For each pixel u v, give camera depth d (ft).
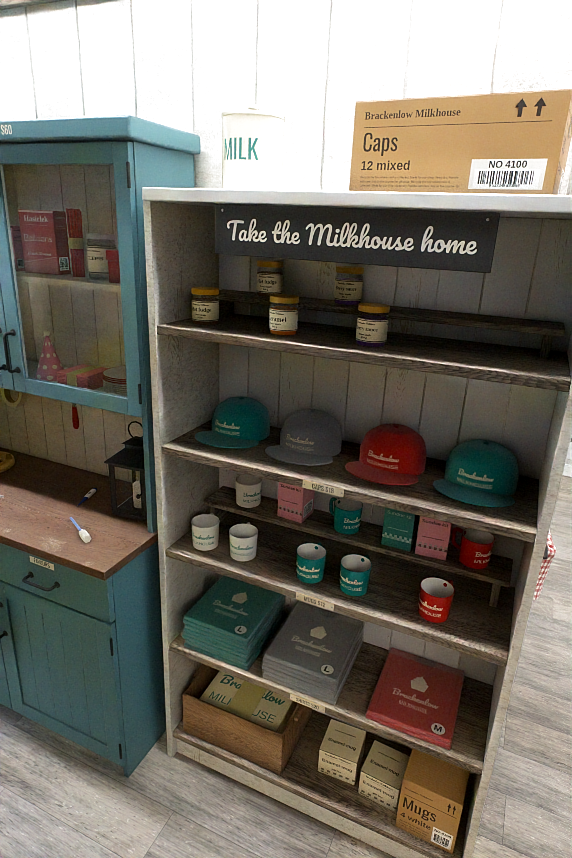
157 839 5.551
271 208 3.942
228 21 4.774
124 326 4.970
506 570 4.849
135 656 5.834
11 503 6.197
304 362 5.326
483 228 3.415
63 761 6.301
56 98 5.722
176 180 5.036
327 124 4.688
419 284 4.664
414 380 4.928
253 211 4.005
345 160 4.714
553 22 3.861
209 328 4.645
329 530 5.361
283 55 4.669
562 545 11.226
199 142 5.114
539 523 3.815
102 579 5.095
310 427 4.892
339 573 5.198
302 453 4.906
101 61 5.385
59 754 6.381
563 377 3.546
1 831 5.558
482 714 5.177
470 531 5.007
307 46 4.570
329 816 5.713
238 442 5.103
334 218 3.777
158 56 5.129
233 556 5.318
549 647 8.406
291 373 5.421
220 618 5.686
